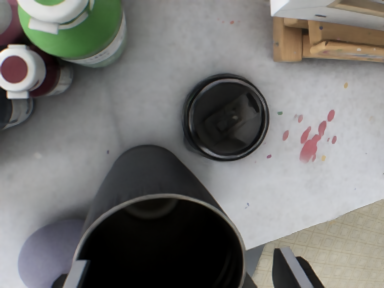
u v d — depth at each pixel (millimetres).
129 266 171
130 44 214
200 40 253
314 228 1322
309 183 378
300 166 363
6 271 174
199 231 210
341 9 209
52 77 139
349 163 414
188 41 246
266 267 1203
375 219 1576
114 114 219
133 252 188
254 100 304
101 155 220
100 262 140
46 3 77
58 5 80
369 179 447
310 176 377
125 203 110
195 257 195
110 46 141
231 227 151
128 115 228
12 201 173
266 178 337
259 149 323
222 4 255
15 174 172
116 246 175
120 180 139
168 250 207
